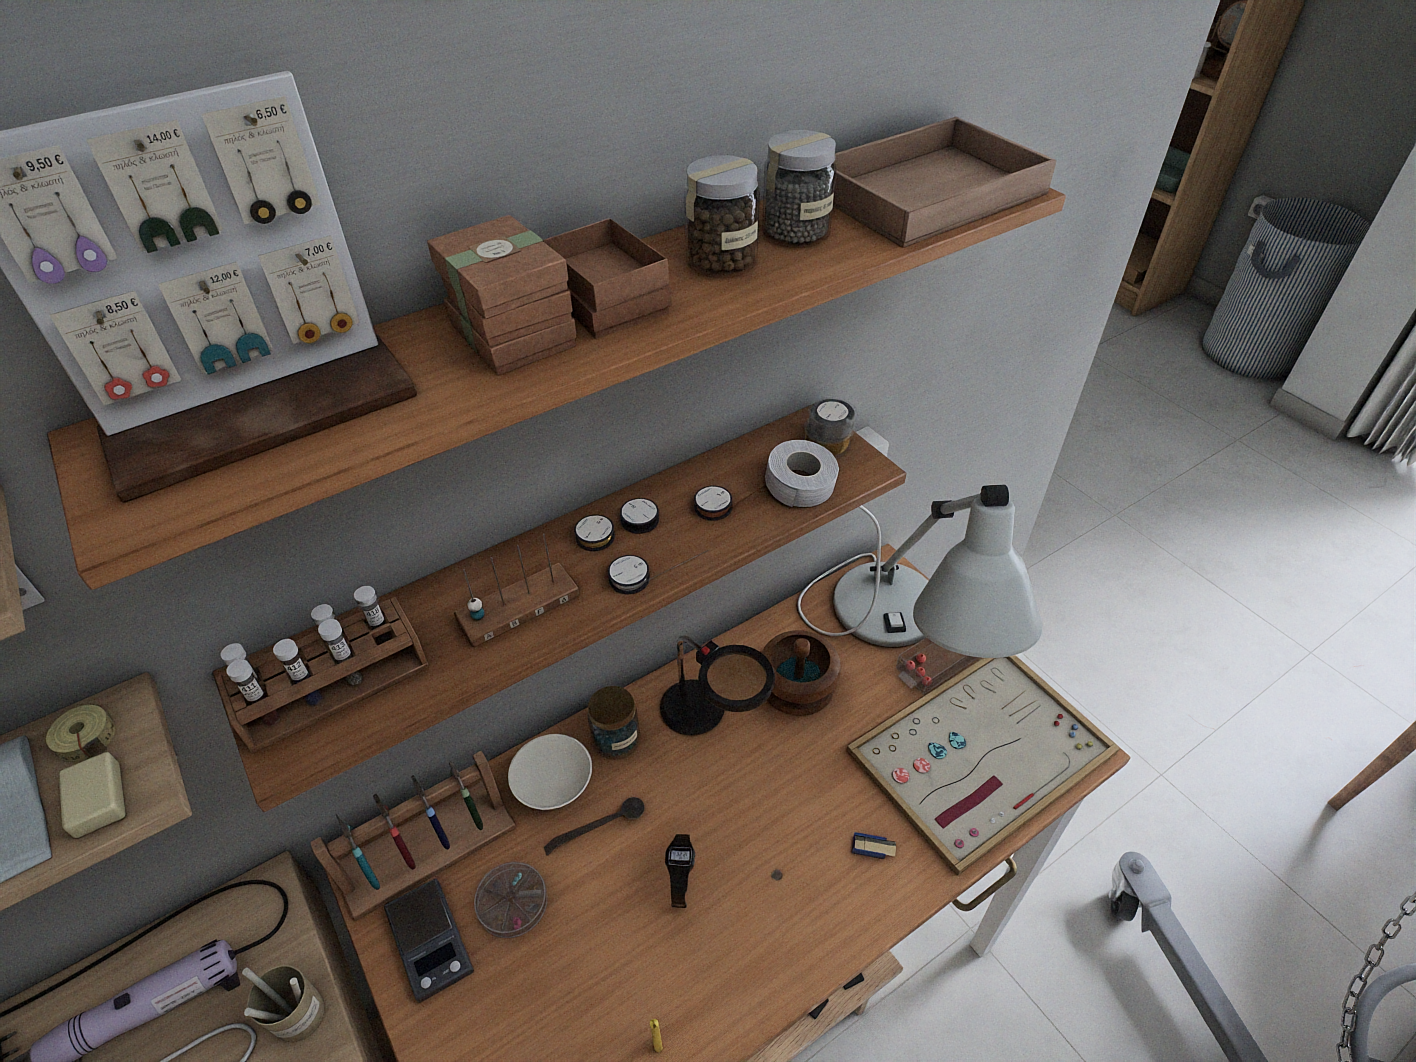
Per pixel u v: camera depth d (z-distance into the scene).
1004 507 0.883
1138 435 2.812
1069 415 1.606
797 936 1.030
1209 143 2.870
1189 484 2.650
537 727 1.240
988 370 1.353
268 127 0.554
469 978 1.000
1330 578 2.383
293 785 0.777
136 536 0.572
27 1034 0.944
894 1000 1.660
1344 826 1.889
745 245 0.771
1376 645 2.224
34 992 0.974
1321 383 2.750
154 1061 0.925
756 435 1.107
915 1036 1.617
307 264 0.599
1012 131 1.056
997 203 0.866
